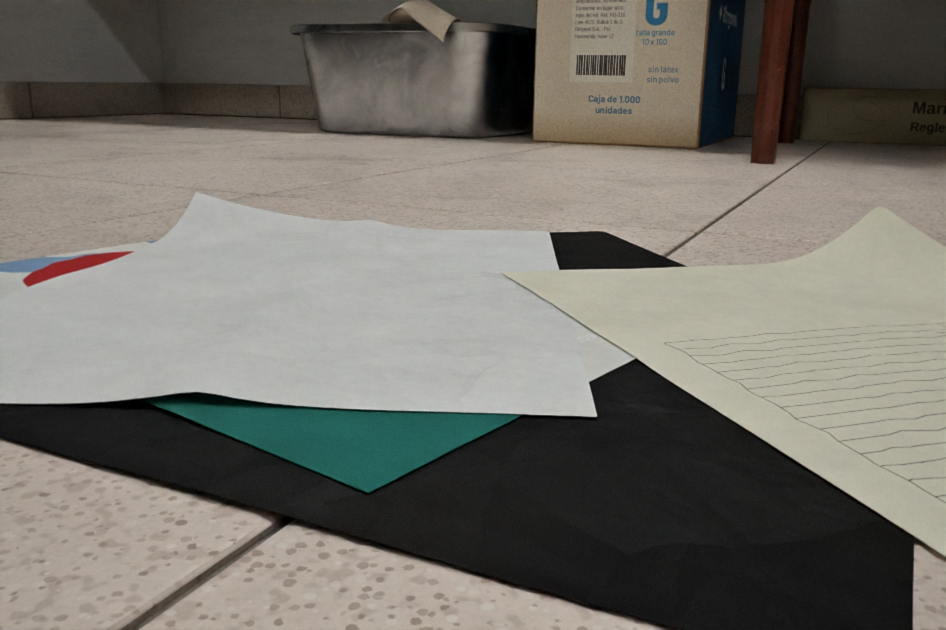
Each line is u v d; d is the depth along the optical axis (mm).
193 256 420
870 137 1392
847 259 427
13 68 1713
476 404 232
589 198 675
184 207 599
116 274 371
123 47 1946
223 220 499
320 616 145
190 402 231
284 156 995
